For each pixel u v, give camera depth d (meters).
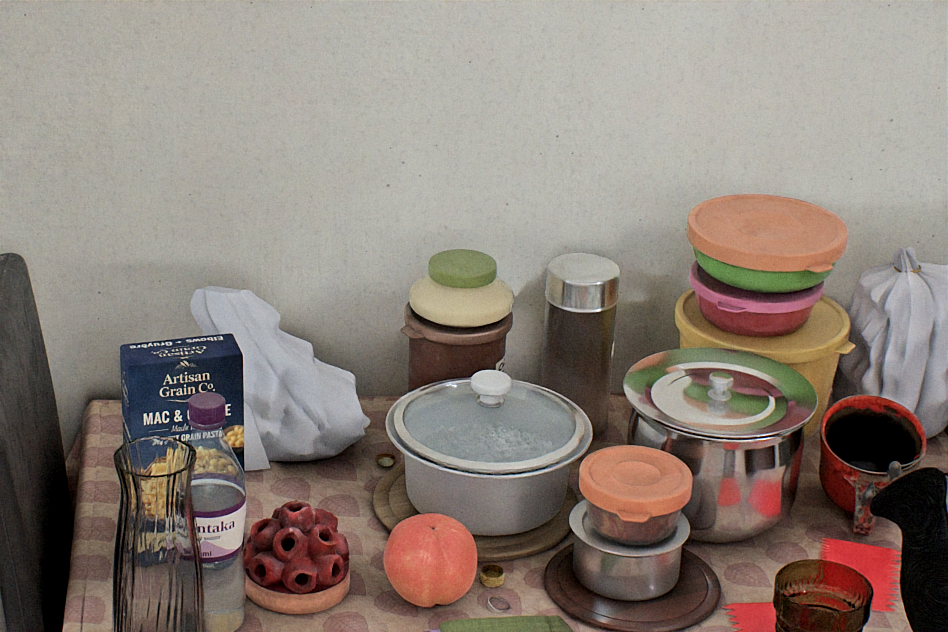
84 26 2.115
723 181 2.231
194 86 2.149
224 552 1.787
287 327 2.266
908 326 2.106
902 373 2.123
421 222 2.227
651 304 2.284
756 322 2.071
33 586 1.849
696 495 1.932
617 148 2.207
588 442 1.970
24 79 2.133
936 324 2.120
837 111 2.207
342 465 2.100
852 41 2.177
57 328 2.248
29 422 1.982
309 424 2.077
